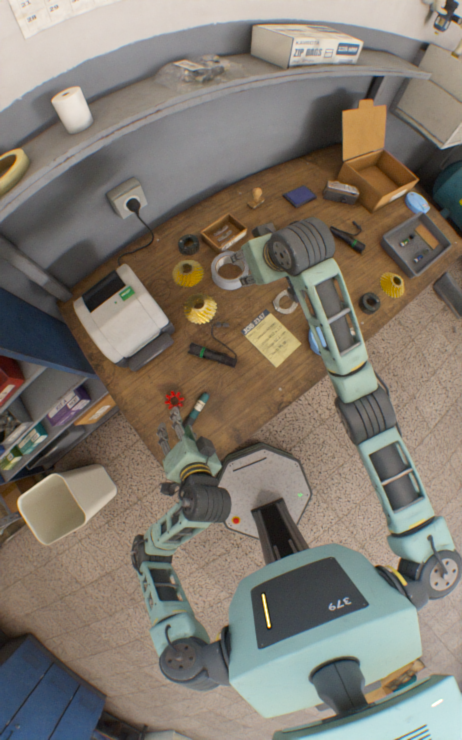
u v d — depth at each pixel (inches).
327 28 11.32
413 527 14.35
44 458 51.48
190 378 30.97
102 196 23.30
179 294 32.05
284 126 28.00
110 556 59.39
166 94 12.69
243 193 34.18
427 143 52.79
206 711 51.57
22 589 55.47
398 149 49.61
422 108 26.28
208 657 11.56
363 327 32.51
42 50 5.79
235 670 10.08
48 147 11.87
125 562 59.41
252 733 49.38
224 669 10.83
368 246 33.98
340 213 34.46
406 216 35.17
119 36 8.06
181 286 32.17
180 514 18.74
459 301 71.52
